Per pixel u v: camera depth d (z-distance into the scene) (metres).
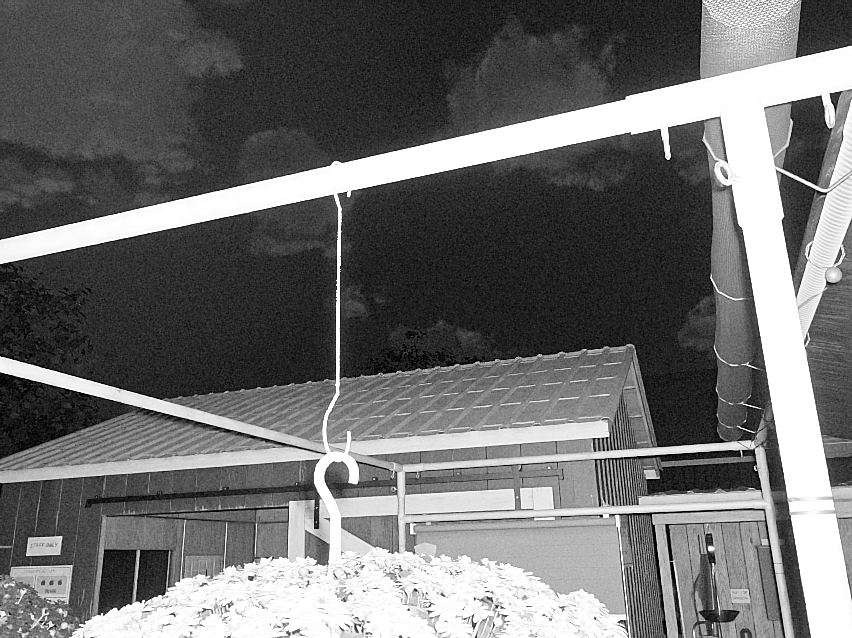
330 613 0.694
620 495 6.468
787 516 6.273
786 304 0.802
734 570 8.366
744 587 8.283
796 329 0.795
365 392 7.362
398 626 0.672
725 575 8.384
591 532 4.020
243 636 0.699
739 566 8.359
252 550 10.579
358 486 5.704
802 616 7.741
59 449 7.104
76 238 1.226
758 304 0.821
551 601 0.806
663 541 6.564
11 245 1.271
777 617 7.818
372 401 6.865
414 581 0.811
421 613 0.795
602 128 0.941
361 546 5.556
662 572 6.497
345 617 0.696
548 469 5.254
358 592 0.793
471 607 0.740
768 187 0.839
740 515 6.403
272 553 10.489
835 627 0.709
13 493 7.020
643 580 7.347
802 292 1.578
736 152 0.865
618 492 6.244
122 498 6.474
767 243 0.824
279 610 0.729
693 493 7.114
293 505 5.854
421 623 0.681
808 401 0.772
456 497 5.398
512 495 5.256
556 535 4.080
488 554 4.183
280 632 0.715
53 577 6.562
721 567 8.421
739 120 0.869
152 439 6.891
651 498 6.521
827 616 0.715
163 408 2.585
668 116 0.913
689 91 0.899
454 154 1.004
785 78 0.863
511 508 5.233
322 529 5.708
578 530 4.047
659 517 6.631
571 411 5.226
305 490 5.858
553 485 5.236
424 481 5.524
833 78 0.850
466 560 0.894
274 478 6.056
